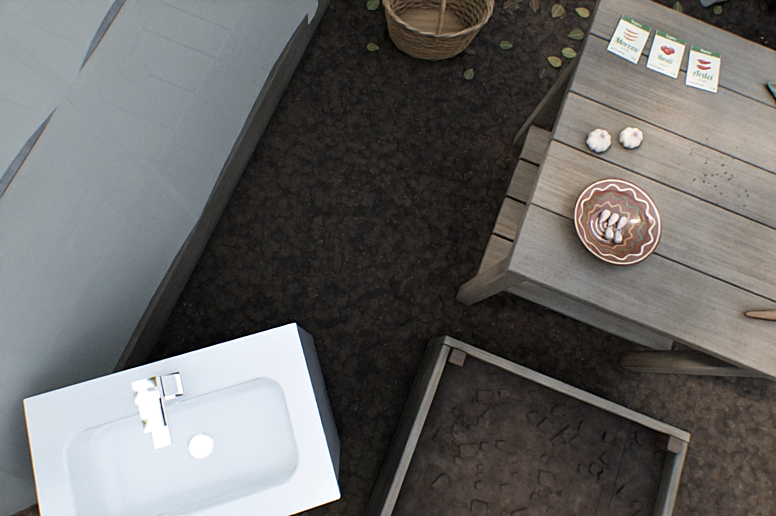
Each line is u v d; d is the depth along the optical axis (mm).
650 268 1070
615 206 1079
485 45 2023
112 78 947
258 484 1107
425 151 1897
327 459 1069
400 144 1895
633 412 1440
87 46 854
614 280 1057
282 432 1194
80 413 1045
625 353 1769
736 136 1162
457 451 1411
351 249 1788
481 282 1446
